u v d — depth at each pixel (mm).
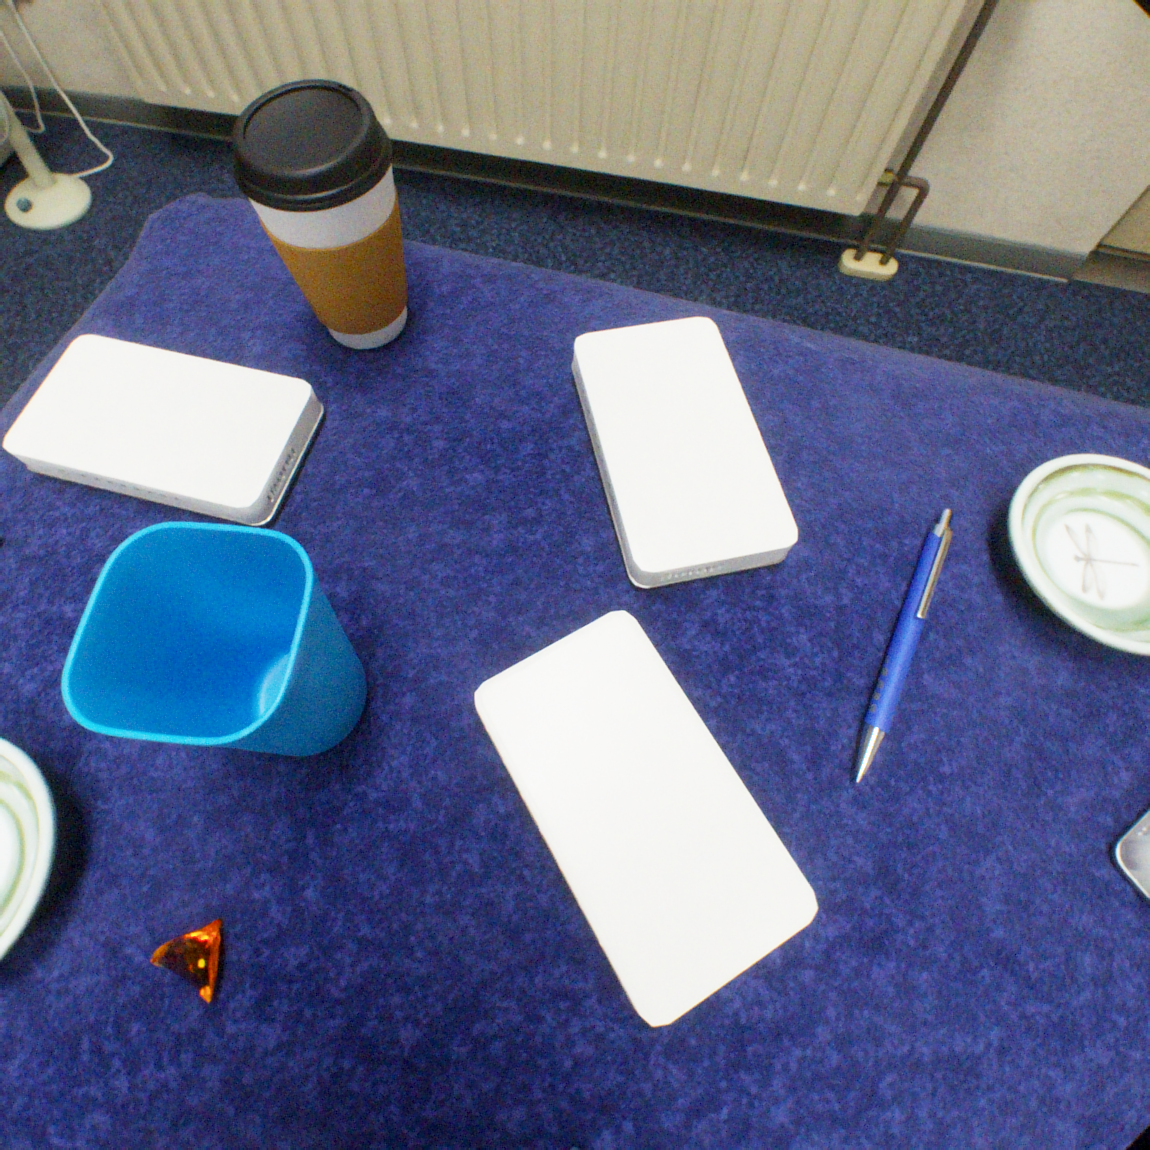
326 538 296
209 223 378
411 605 284
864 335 1189
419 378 335
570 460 316
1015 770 259
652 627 282
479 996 228
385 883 242
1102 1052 221
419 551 293
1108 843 248
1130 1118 212
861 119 977
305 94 260
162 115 1376
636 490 280
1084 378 1155
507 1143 211
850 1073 217
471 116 1109
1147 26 850
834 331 1192
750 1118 213
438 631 281
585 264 1254
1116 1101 214
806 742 263
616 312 352
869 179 1049
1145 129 987
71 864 243
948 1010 226
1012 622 284
